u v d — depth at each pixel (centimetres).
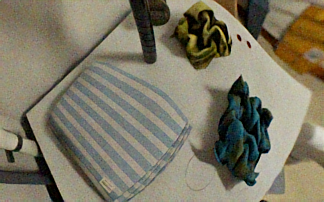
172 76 26.8
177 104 24.1
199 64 21.6
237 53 11.9
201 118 19.0
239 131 7.3
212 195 9.4
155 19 31.9
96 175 27.3
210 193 10.3
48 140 43.1
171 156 20.6
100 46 44.6
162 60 29.7
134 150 24.3
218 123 15.2
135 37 37.2
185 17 25.0
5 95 52.7
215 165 12.5
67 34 45.5
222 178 9.1
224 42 14.9
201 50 20.9
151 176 21.2
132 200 22.6
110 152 27.1
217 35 17.2
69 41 47.3
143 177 21.8
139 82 28.9
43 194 39.9
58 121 39.6
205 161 15.0
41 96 58.4
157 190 20.2
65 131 36.8
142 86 28.2
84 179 31.5
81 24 44.7
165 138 21.4
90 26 46.1
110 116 30.6
